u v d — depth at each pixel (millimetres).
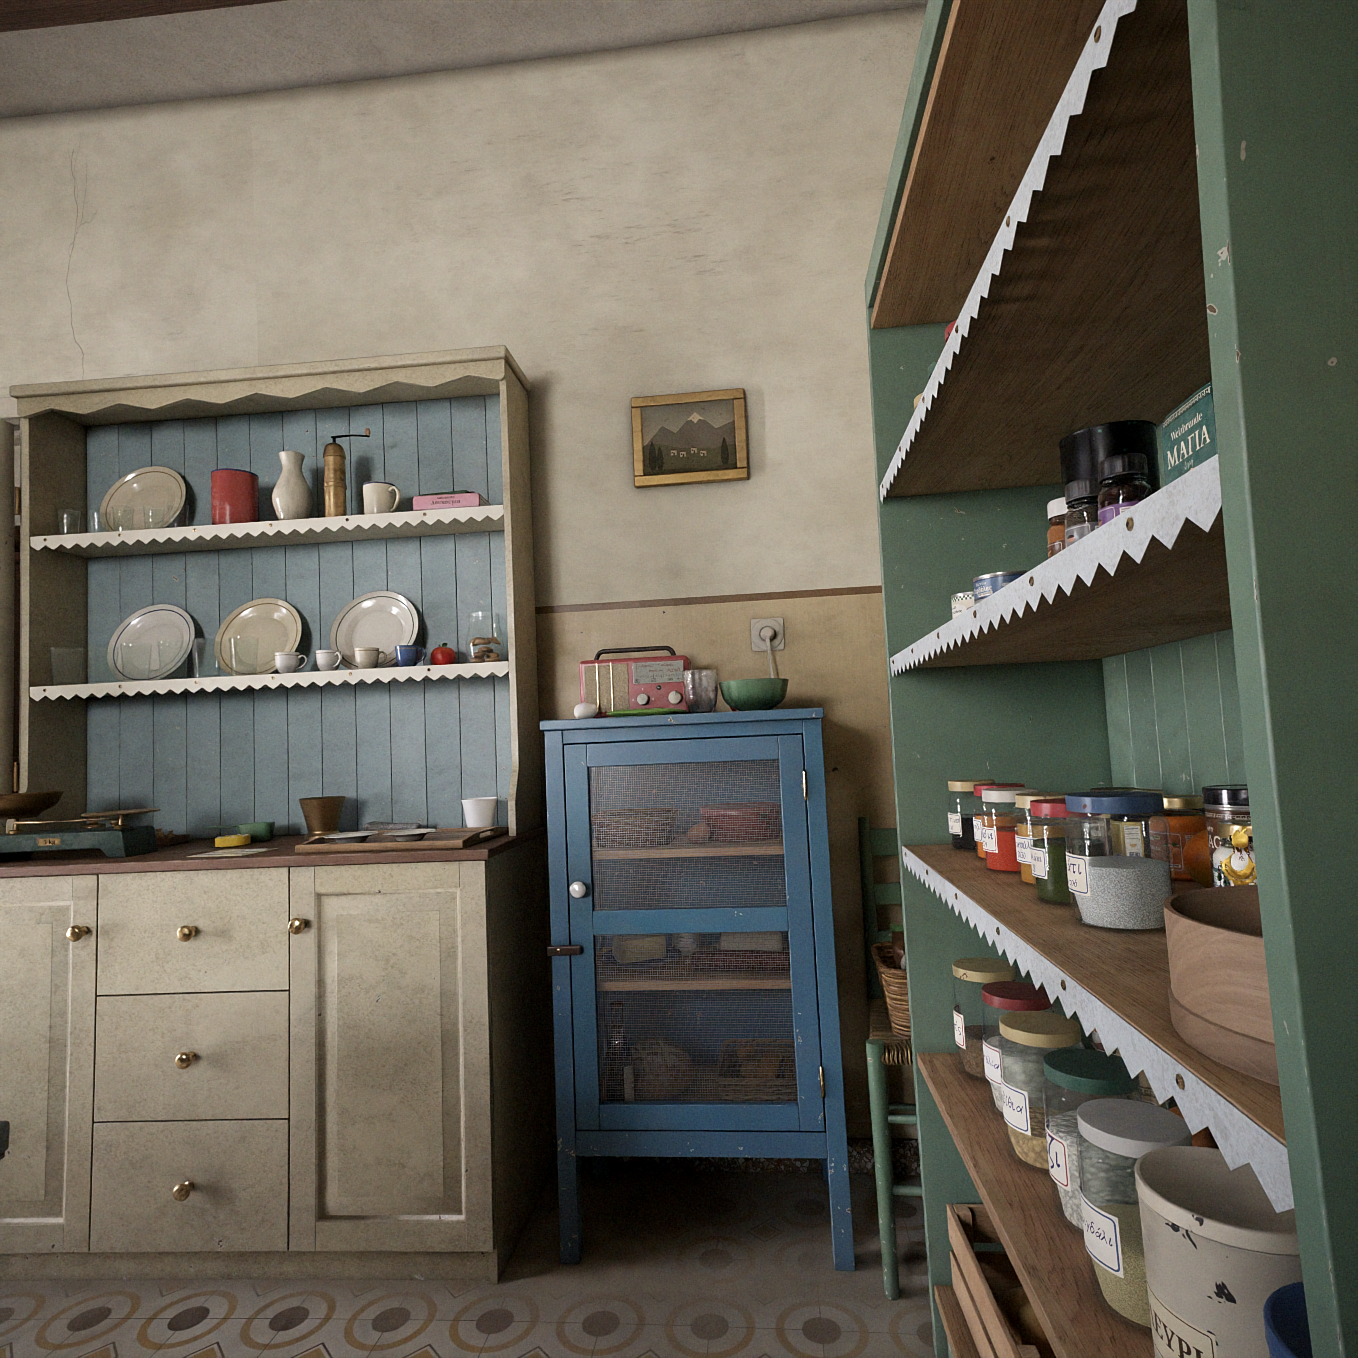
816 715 1802
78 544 2279
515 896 1986
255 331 2449
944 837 1552
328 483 2209
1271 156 424
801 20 2322
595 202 2363
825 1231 1882
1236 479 423
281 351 2437
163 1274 1841
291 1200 1789
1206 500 459
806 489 2247
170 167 2510
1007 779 1546
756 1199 2020
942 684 1569
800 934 1796
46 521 2307
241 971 1833
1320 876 401
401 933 1802
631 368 2321
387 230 2425
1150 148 669
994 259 818
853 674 2203
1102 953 777
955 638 1085
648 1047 2011
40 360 2516
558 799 1871
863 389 2248
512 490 2138
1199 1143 1087
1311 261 419
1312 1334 408
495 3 2231
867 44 2306
